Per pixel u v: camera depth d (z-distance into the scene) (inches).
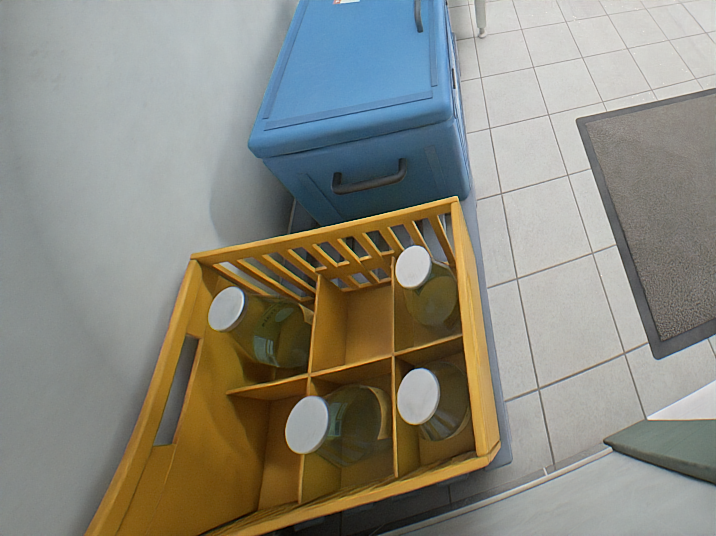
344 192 21.70
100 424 10.97
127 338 12.53
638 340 27.11
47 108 11.03
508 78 46.74
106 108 13.53
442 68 23.85
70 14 12.28
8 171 9.70
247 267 17.86
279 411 18.81
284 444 17.73
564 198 35.60
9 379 9.18
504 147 39.44
